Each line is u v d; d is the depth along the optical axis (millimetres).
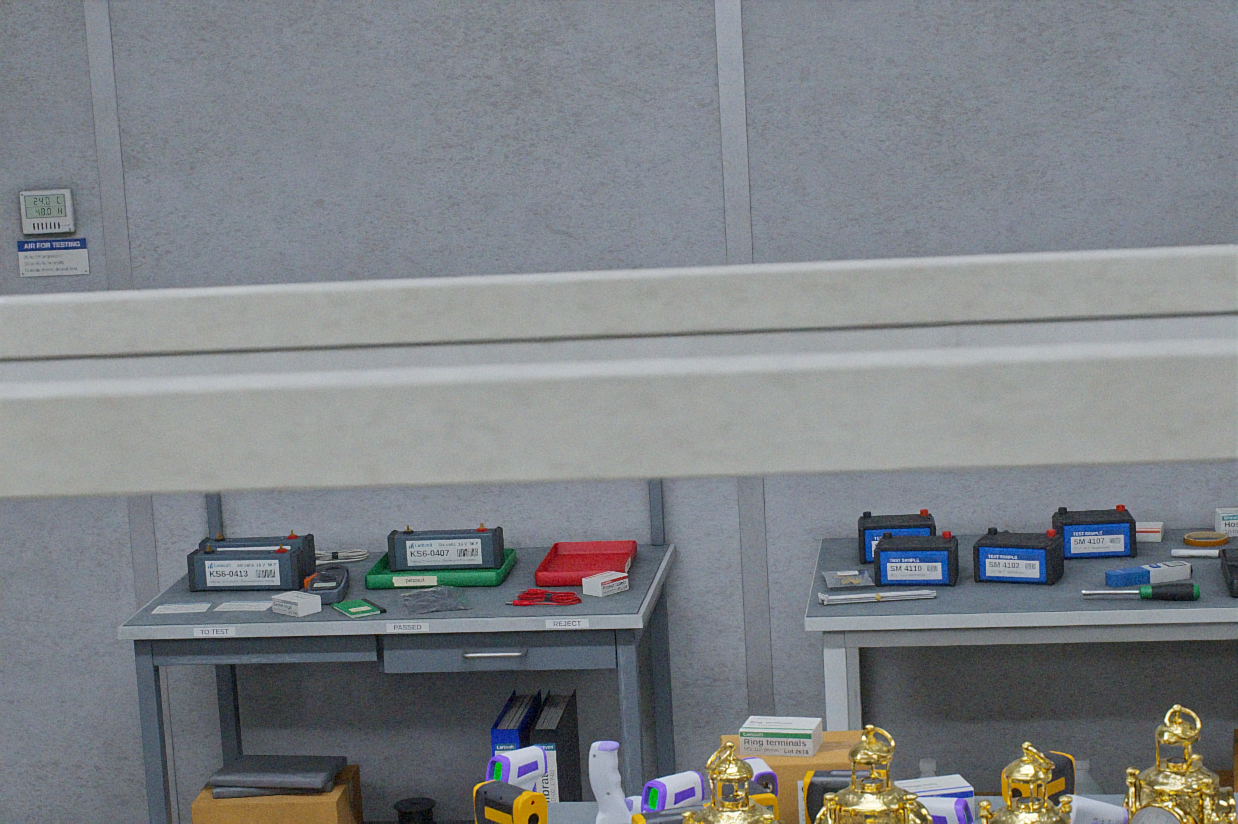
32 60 5303
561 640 4757
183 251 5332
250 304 1310
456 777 5452
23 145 5336
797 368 921
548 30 5158
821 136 5125
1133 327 1259
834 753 3419
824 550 5130
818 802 3196
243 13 5231
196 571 5067
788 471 927
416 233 5263
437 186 5241
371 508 5375
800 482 5250
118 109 5298
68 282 5374
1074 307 1258
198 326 1316
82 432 958
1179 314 1257
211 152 5288
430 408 940
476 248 5252
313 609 4842
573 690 5387
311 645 4822
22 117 5326
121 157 5312
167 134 5294
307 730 5476
